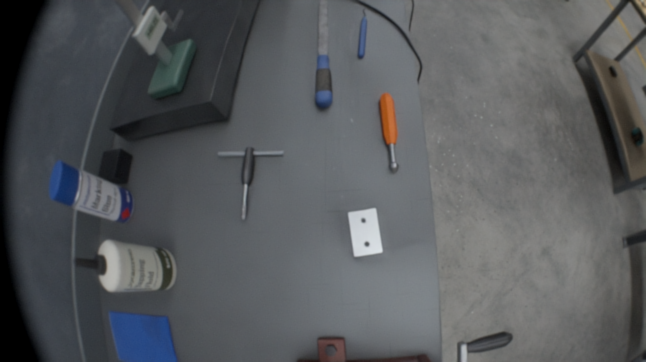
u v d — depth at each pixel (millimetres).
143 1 437
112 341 287
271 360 326
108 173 333
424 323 352
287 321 343
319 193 392
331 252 372
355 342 341
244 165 378
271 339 334
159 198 374
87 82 307
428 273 370
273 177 395
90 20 254
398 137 420
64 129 253
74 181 207
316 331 342
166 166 390
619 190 1310
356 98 434
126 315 309
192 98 343
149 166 388
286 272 361
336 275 364
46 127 193
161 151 396
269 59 451
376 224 373
